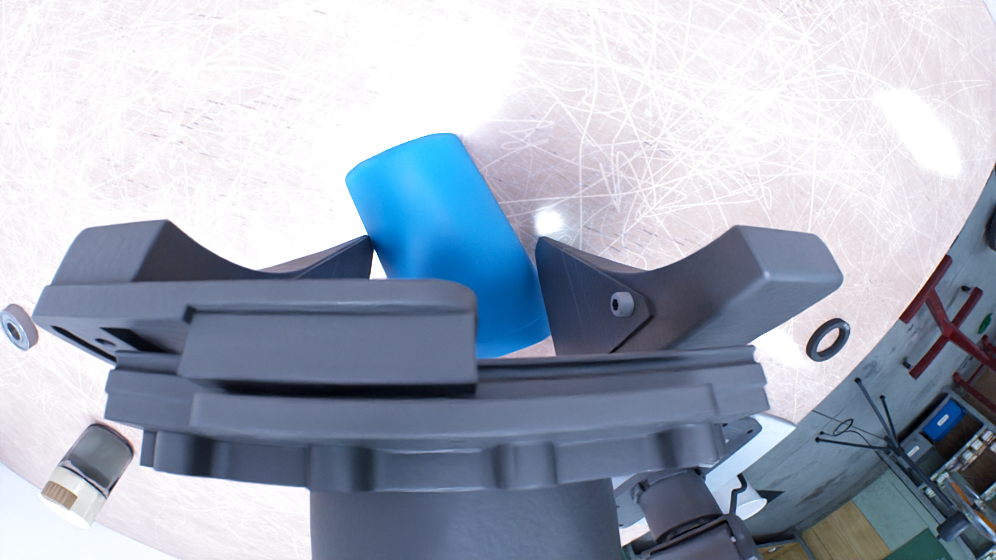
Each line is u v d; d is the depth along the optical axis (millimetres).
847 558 2142
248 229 174
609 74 160
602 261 110
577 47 151
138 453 253
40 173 122
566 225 198
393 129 162
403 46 142
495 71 154
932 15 133
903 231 230
